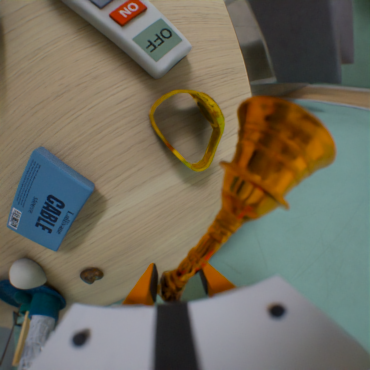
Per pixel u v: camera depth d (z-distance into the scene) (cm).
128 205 16.0
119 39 7.6
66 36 6.3
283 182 6.2
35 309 9.9
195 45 11.7
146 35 8.2
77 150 11.1
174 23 9.7
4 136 6.7
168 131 14.7
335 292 12.0
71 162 11.2
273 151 6.0
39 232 10.0
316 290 14.0
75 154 11.2
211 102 11.4
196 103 13.8
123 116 12.0
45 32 5.1
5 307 9.9
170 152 15.8
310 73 50.8
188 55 11.9
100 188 13.6
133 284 22.7
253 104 6.5
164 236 20.7
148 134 13.9
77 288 17.0
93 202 13.8
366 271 10.9
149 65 9.7
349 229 17.9
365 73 66.5
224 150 19.2
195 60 12.5
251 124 6.9
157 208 18.0
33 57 5.6
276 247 23.6
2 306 9.5
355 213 19.1
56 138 9.7
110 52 8.9
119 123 12.1
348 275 12.5
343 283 12.2
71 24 5.9
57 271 14.1
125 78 10.6
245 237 28.3
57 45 6.3
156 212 18.2
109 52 8.8
